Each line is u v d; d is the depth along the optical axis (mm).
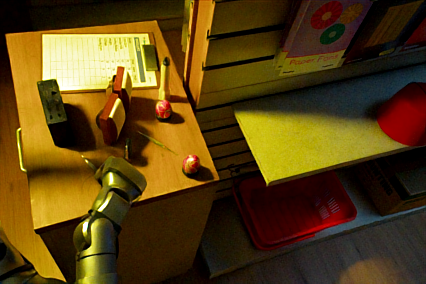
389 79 1299
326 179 1737
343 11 879
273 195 1864
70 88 1074
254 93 1160
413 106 1090
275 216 1799
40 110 1028
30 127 997
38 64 1110
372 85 1275
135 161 983
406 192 1705
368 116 1200
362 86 1267
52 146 976
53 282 963
